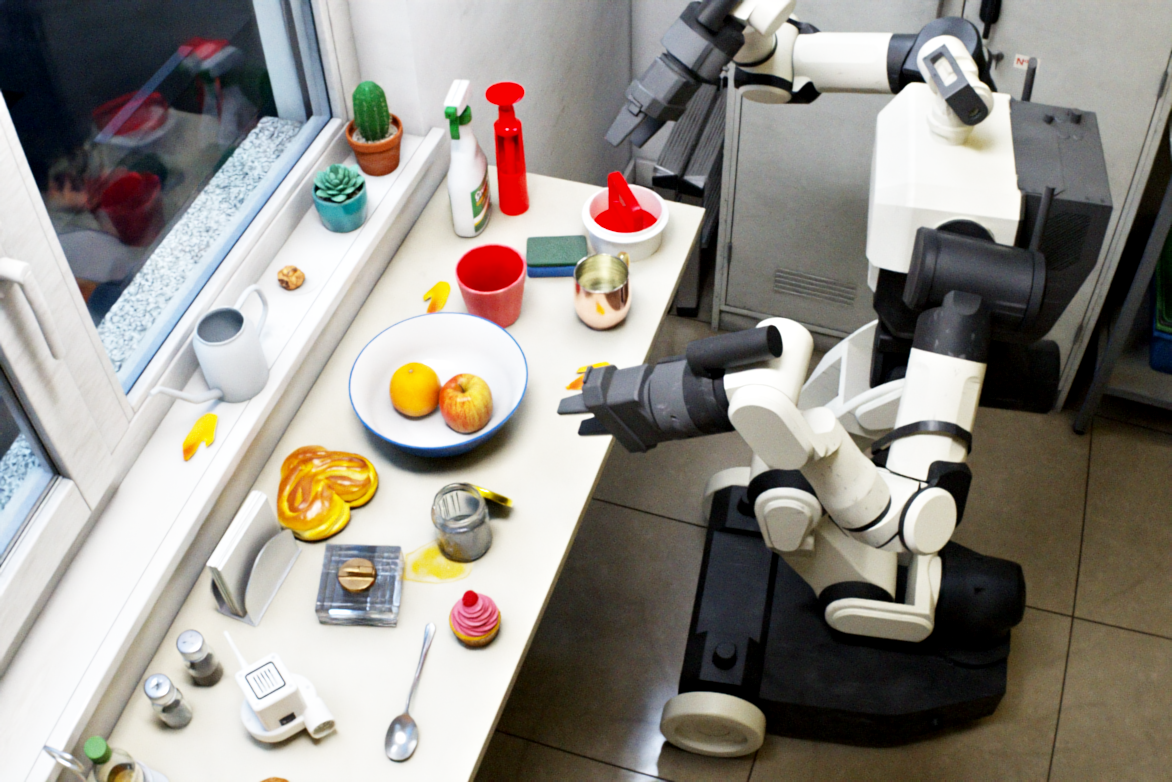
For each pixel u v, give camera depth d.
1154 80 2.113
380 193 1.888
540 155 2.596
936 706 2.199
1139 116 2.187
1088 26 2.089
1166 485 2.707
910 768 2.291
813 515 1.985
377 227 1.837
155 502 1.513
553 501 1.654
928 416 1.340
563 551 1.601
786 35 1.720
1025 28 2.147
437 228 2.016
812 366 2.986
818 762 2.313
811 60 1.708
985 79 1.605
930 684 2.231
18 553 1.324
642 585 2.597
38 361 1.278
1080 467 2.755
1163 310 2.563
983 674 2.237
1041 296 1.304
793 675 2.260
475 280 1.876
